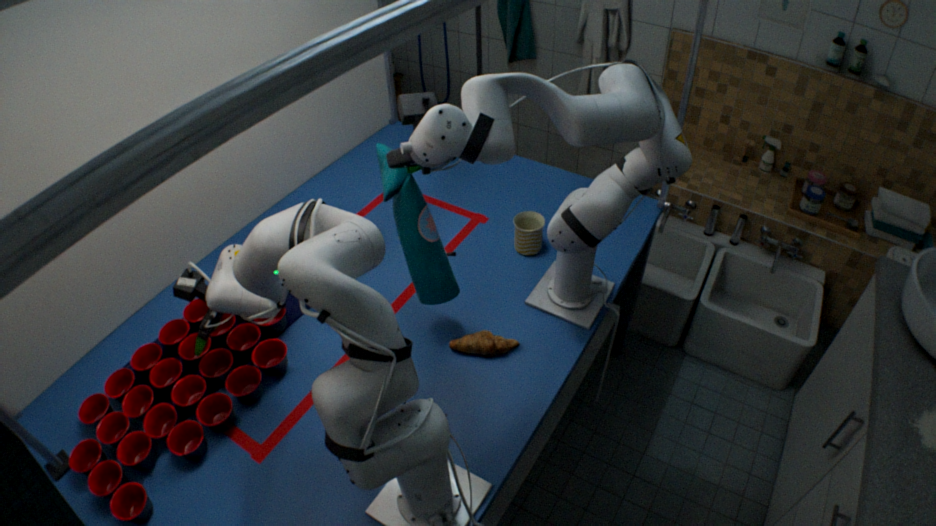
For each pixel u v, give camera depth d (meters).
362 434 0.773
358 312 0.716
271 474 1.049
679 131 0.945
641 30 2.422
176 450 1.039
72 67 1.003
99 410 1.128
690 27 2.286
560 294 1.371
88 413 1.099
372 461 0.748
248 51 1.426
